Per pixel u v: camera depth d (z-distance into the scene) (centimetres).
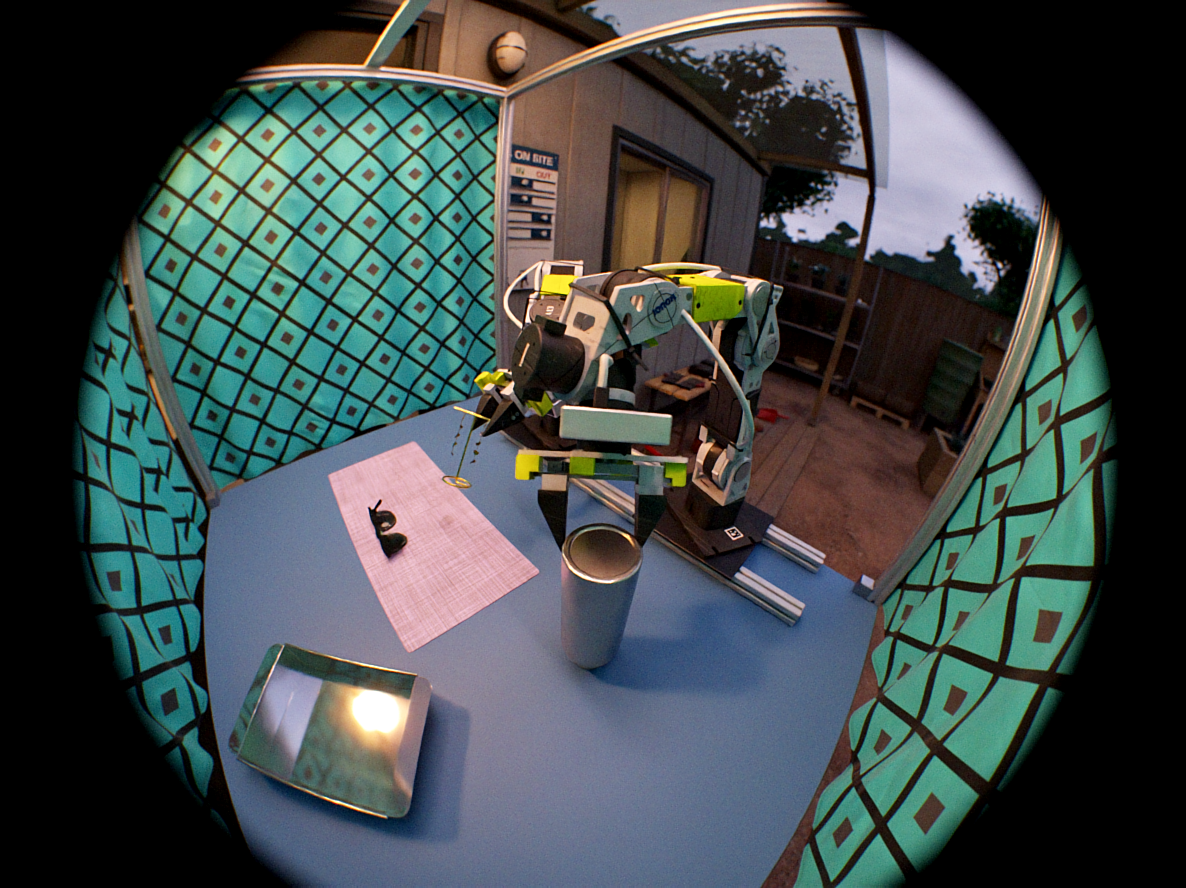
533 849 22.0
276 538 50.9
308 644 36.5
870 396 345.9
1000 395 26.5
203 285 39.7
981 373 257.6
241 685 27.9
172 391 40.4
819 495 204.2
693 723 34.9
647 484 32.4
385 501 63.7
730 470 51.0
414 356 89.6
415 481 69.9
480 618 45.7
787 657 42.1
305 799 20.0
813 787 26.2
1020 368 23.3
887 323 344.5
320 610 41.5
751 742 32.3
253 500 57.9
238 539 48.3
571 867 20.7
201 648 44.0
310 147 42.4
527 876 19.4
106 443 20.2
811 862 17.5
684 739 33.2
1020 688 10.3
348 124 45.2
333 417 76.6
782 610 46.9
